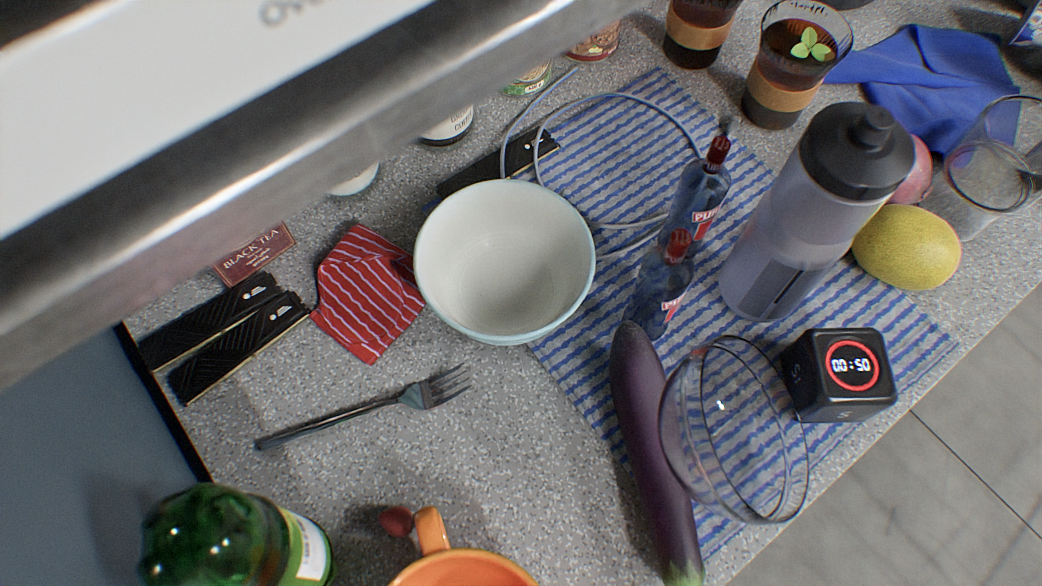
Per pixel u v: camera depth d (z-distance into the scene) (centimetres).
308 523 43.5
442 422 57.3
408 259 60.8
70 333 20.8
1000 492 142.9
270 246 62.2
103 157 18.6
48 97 16.4
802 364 54.1
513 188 58.6
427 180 67.8
